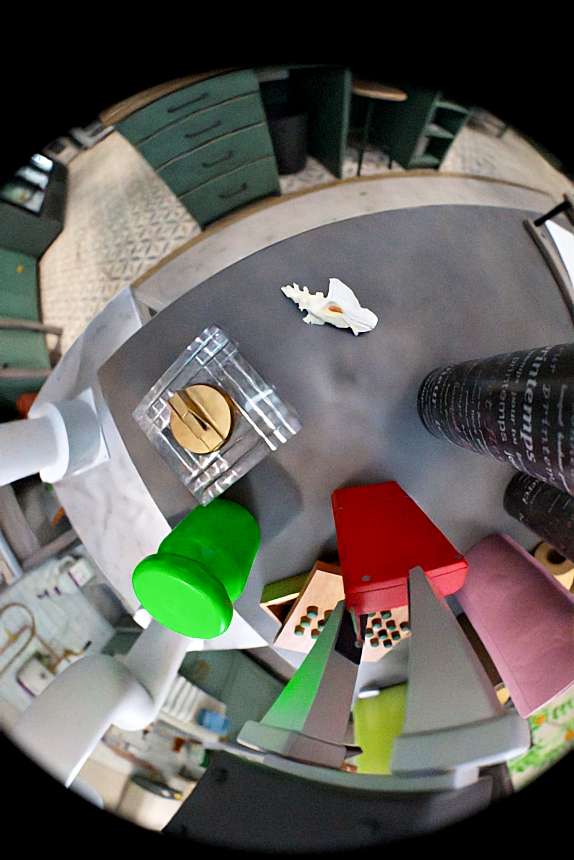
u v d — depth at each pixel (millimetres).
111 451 315
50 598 790
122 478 325
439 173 552
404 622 190
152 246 858
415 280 153
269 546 226
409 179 622
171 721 581
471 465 190
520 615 109
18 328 636
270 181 612
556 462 53
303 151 516
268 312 173
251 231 832
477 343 161
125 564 378
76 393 296
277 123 288
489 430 94
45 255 803
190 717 681
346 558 113
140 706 132
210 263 892
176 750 695
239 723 904
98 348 274
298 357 181
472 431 111
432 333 165
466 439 123
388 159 575
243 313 174
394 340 170
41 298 932
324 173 675
